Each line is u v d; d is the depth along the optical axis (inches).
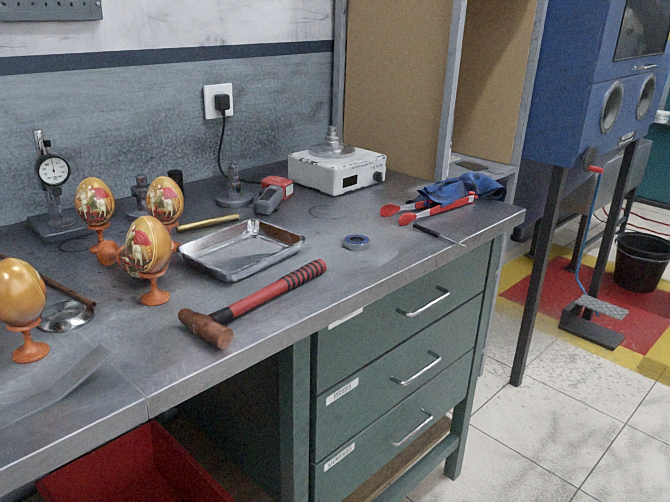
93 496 53.03
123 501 53.62
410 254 42.47
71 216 45.58
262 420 45.55
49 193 44.83
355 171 54.68
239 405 47.75
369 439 47.76
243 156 61.11
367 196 54.36
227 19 54.36
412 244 44.18
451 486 66.19
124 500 53.73
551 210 71.40
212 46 54.12
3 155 43.93
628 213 136.67
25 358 28.97
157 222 33.01
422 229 46.06
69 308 32.91
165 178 39.83
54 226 43.22
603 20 60.72
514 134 69.73
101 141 49.25
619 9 62.04
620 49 85.77
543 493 65.56
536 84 68.04
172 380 28.06
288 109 63.63
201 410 53.91
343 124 71.01
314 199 53.16
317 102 66.53
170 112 53.16
